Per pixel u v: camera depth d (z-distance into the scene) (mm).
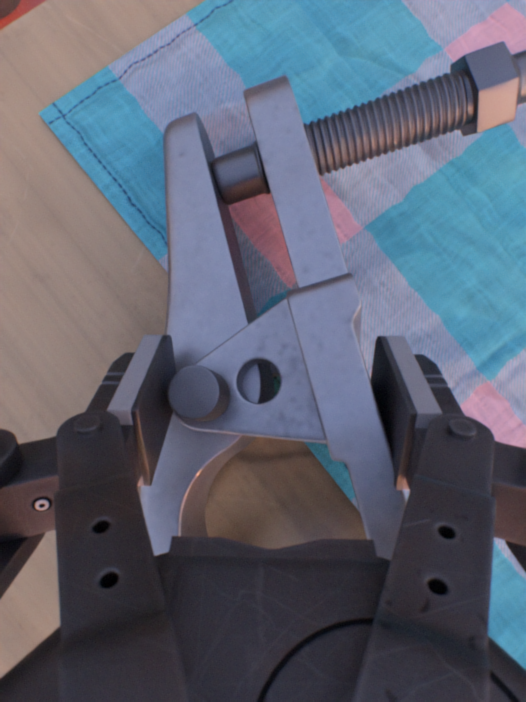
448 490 73
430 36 193
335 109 187
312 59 188
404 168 186
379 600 64
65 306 173
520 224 188
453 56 193
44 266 174
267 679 56
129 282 176
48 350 171
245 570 68
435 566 62
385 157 186
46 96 180
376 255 182
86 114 179
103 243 176
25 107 179
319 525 172
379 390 128
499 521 92
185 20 186
